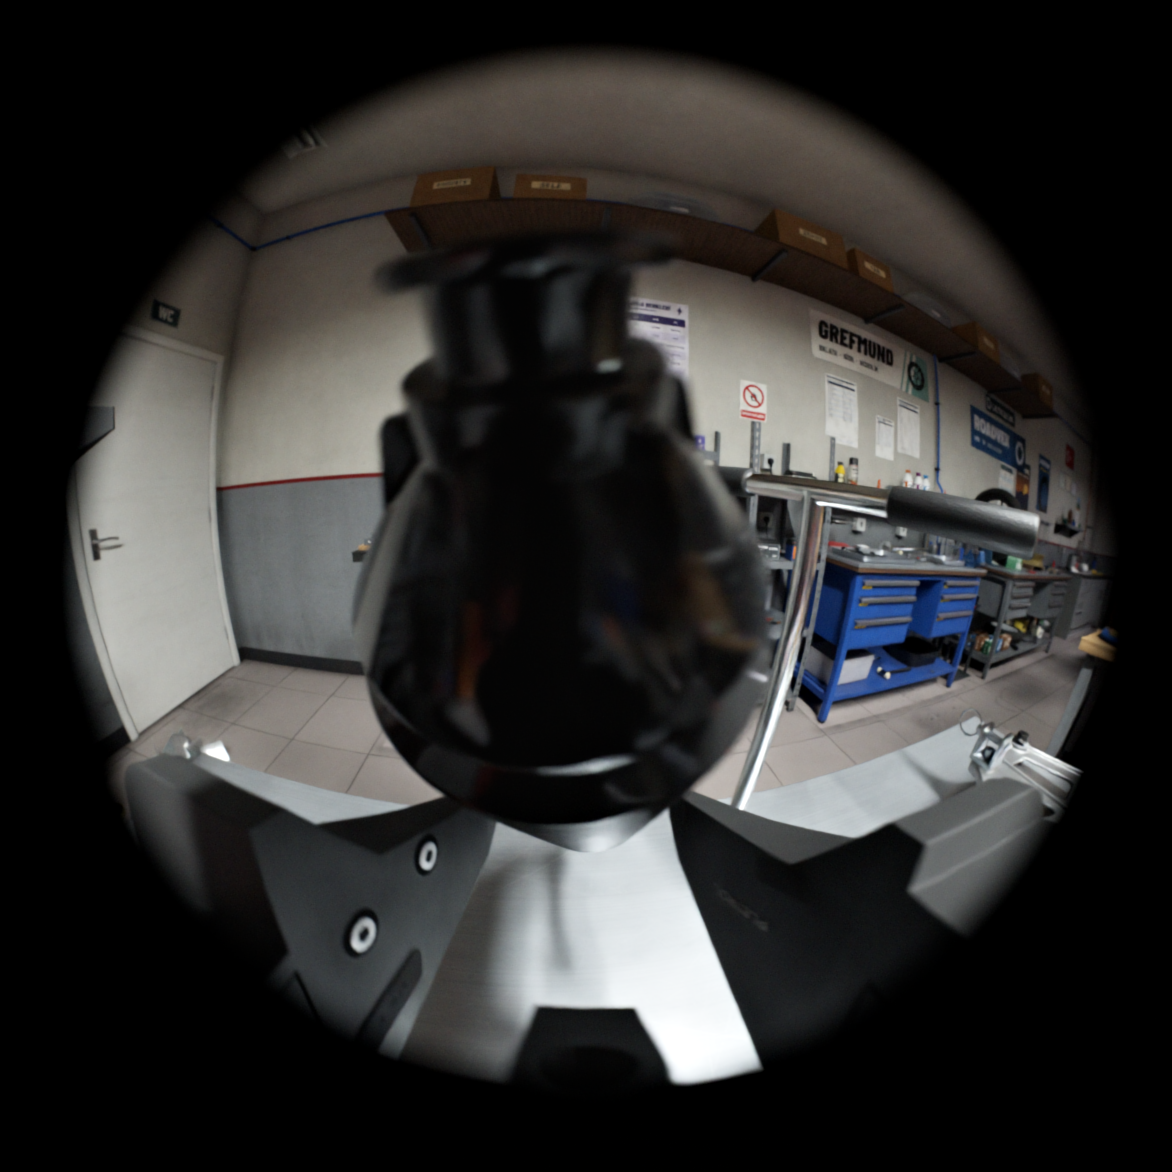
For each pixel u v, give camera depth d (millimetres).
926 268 1613
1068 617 2347
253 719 1402
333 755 1338
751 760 169
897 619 1638
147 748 890
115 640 880
